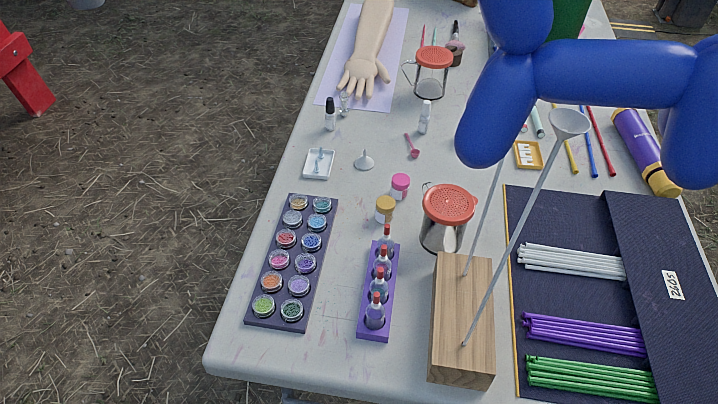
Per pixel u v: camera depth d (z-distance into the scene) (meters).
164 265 1.662
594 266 0.764
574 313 0.721
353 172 0.922
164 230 1.766
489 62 0.353
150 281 1.617
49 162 2.000
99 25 2.786
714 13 3.043
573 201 0.877
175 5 2.974
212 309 1.550
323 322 0.706
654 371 0.637
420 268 0.774
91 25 2.785
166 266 1.659
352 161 0.943
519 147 0.973
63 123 2.174
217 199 1.876
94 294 1.579
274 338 0.687
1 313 1.525
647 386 0.636
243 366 0.660
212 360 0.665
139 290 1.592
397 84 1.127
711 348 0.661
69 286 1.597
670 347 0.661
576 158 0.962
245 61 2.555
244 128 2.175
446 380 0.635
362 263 0.779
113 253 1.692
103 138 2.109
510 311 0.724
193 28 2.784
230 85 2.402
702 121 0.294
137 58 2.555
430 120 1.037
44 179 1.932
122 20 2.832
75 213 1.814
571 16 0.352
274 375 0.656
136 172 1.964
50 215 1.805
